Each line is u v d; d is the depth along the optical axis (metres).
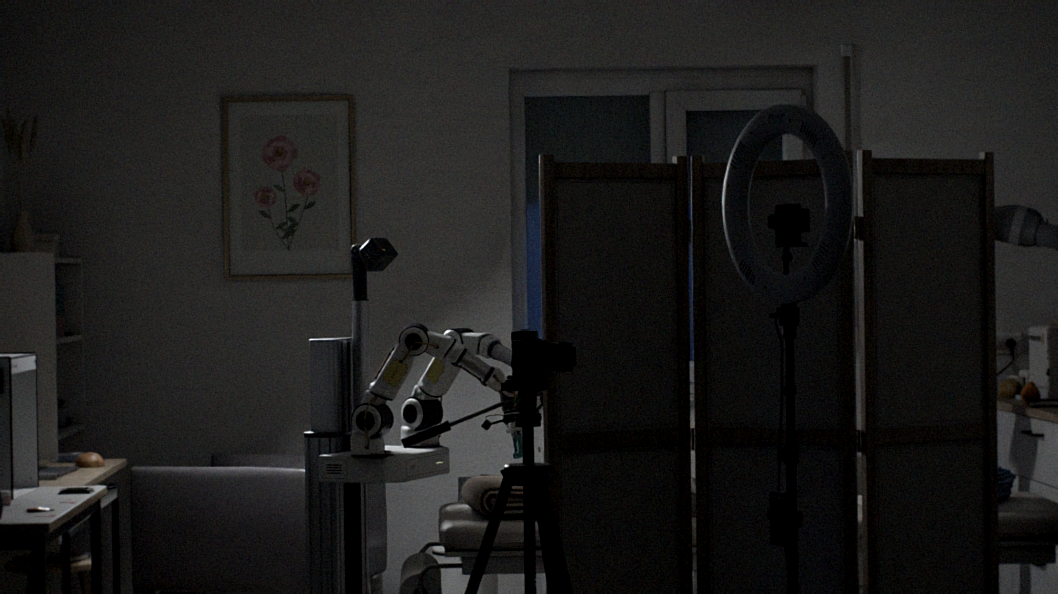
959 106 9.431
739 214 4.818
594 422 6.302
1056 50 9.443
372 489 8.769
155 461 9.329
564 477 6.257
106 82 9.307
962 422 6.424
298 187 9.330
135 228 9.317
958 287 6.416
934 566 6.377
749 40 9.398
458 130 9.359
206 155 9.324
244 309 9.336
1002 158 9.440
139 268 9.319
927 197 6.363
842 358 6.260
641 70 9.516
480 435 9.375
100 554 7.245
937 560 6.382
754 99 9.510
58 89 9.300
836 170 4.546
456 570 8.984
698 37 9.390
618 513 6.340
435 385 7.428
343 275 9.327
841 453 6.276
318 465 7.223
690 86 9.522
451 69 9.356
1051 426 8.260
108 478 8.270
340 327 9.350
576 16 9.372
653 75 9.518
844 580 6.278
